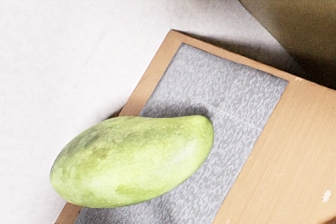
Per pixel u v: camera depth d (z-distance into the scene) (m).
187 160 0.191
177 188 0.223
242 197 0.195
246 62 0.238
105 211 0.251
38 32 0.235
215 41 0.385
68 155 0.201
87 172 0.189
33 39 0.234
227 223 0.194
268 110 0.208
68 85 0.265
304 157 0.184
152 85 0.289
